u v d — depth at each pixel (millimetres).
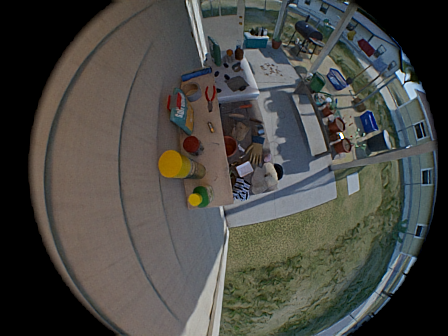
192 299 239
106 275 62
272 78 2029
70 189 59
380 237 1546
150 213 243
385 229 1542
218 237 952
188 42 703
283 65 2093
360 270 1446
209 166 496
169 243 277
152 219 244
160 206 291
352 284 1363
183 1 331
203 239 568
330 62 2211
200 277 376
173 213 361
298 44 1935
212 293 420
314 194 1768
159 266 199
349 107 1990
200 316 209
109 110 137
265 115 1921
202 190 361
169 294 172
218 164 497
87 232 69
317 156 1784
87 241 62
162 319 87
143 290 110
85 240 59
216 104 529
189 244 400
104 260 75
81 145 83
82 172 85
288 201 1761
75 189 68
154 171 296
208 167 496
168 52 363
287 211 1742
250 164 952
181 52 543
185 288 243
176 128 509
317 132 1893
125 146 197
